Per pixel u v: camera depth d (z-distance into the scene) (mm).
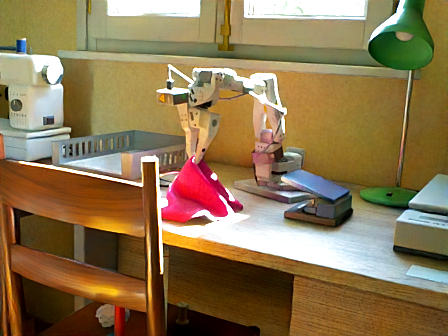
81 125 1870
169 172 1272
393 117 1388
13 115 1585
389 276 814
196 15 1593
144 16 1667
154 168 864
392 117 1389
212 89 1049
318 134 1486
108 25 1733
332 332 876
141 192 884
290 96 1507
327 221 1046
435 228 880
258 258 895
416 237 896
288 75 1500
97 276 963
